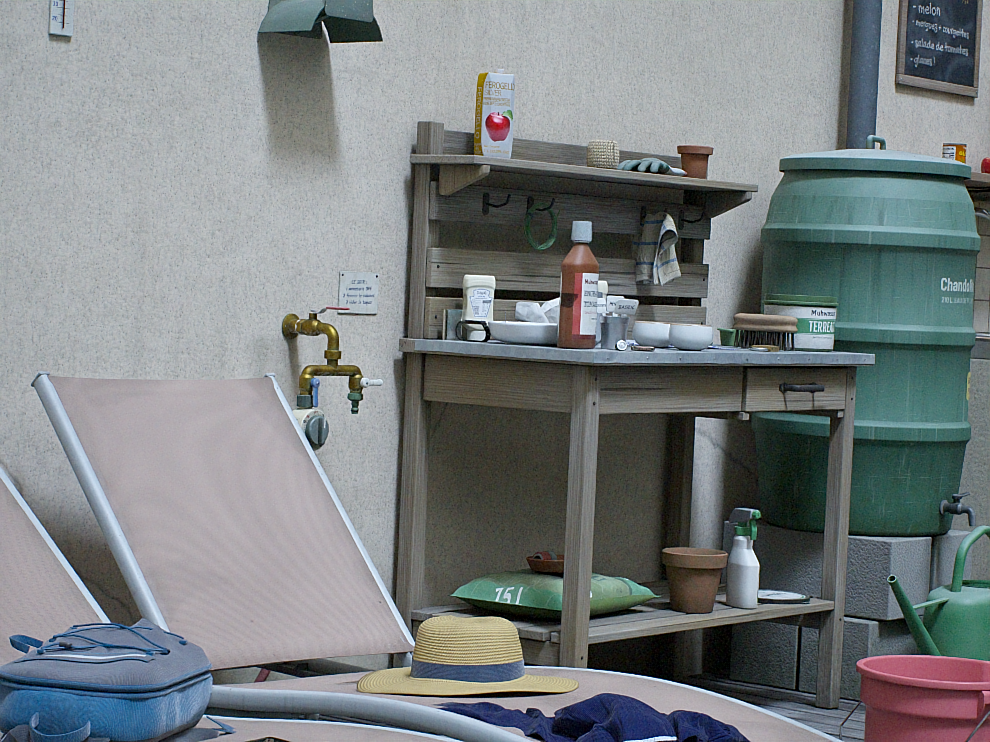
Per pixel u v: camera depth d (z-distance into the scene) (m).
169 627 4.267
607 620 5.425
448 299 5.451
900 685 4.573
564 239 5.900
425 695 3.990
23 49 4.598
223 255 5.030
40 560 4.091
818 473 6.148
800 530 6.235
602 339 5.274
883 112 7.005
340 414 5.329
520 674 4.083
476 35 5.604
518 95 5.734
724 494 6.494
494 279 5.436
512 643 4.076
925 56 7.152
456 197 5.452
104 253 4.782
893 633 6.155
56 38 4.657
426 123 5.410
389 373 5.443
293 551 4.591
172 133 4.901
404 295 5.467
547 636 5.212
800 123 6.673
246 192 5.070
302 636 4.447
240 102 5.041
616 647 6.162
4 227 4.588
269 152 5.114
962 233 6.165
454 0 5.538
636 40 6.076
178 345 4.948
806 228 6.149
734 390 5.567
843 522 5.947
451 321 5.400
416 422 5.428
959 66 7.309
